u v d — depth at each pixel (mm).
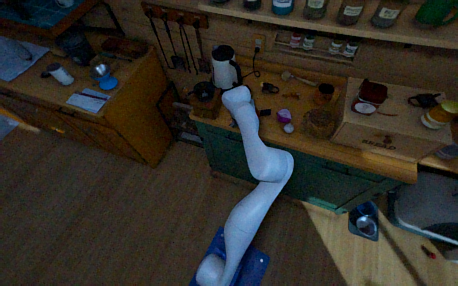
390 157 1025
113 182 1988
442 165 1085
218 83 1220
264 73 1335
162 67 1729
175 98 2044
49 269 1681
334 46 1039
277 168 545
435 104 907
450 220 1390
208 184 1932
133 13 1393
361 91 858
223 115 1191
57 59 1512
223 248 1666
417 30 785
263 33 1175
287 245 1668
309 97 1224
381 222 1723
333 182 1301
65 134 1882
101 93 1343
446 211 1385
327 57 1083
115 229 1788
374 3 877
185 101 2023
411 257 1608
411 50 1003
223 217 1787
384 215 1747
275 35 1110
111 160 2100
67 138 2122
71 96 1335
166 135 2059
